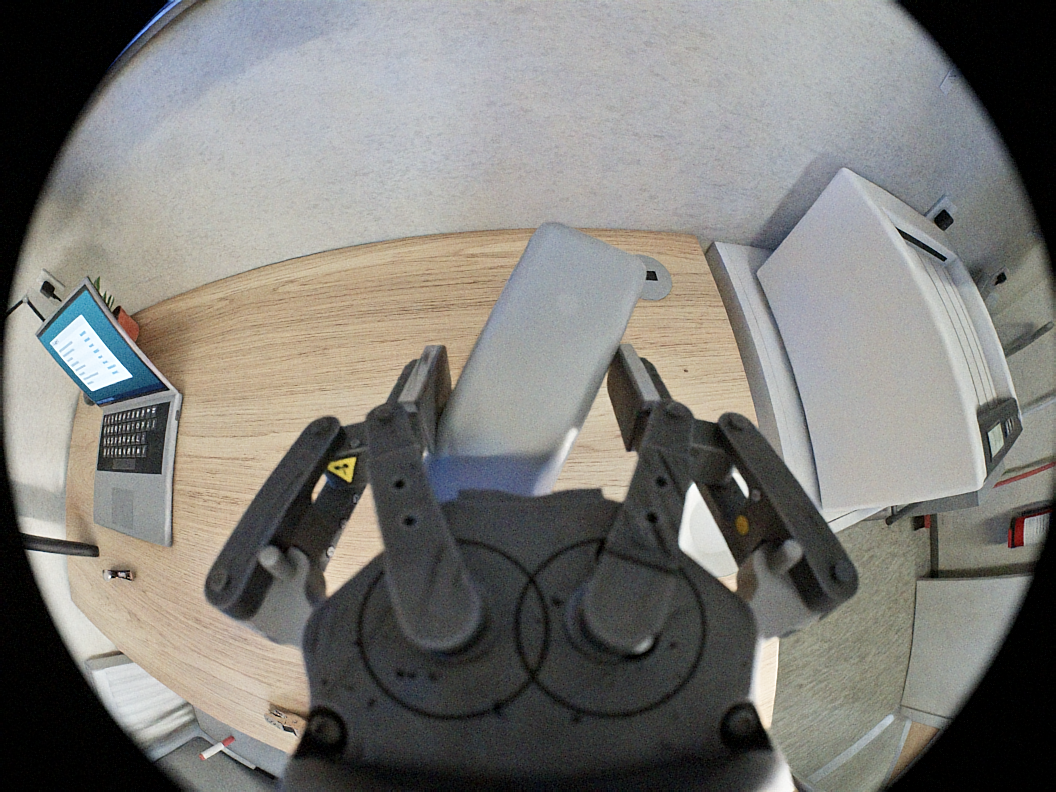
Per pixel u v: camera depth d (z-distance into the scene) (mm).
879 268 205
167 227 259
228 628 228
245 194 276
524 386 106
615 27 174
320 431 77
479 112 260
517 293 108
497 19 167
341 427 81
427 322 367
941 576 734
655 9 151
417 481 61
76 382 213
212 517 274
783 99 210
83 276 219
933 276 223
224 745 246
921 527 867
